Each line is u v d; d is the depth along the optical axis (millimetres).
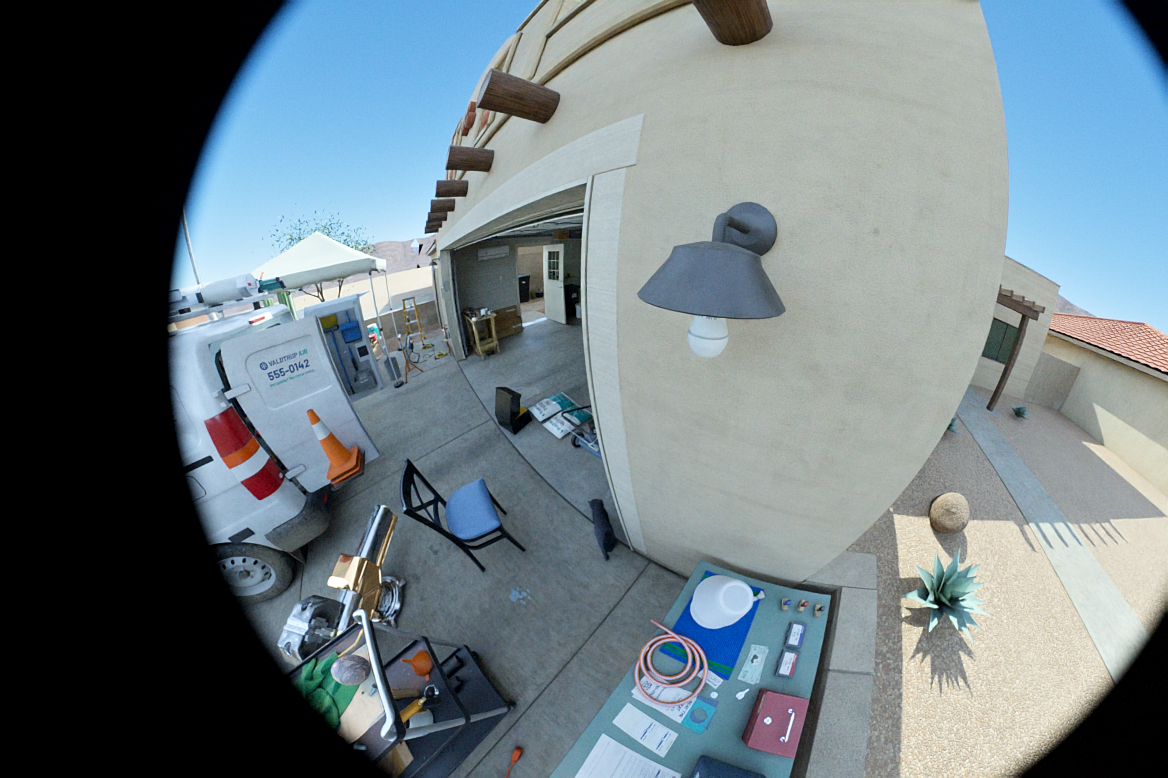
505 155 734
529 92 395
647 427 699
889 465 411
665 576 1111
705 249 260
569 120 517
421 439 1344
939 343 314
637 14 270
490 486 1350
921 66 140
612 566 1108
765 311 259
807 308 421
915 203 272
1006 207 164
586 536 1285
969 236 232
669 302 251
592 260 604
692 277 255
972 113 130
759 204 391
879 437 412
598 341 677
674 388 606
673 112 398
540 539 1120
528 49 490
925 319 320
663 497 801
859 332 389
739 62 297
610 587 948
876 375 391
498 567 758
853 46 185
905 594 651
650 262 535
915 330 335
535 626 509
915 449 374
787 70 270
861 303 374
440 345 3369
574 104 491
